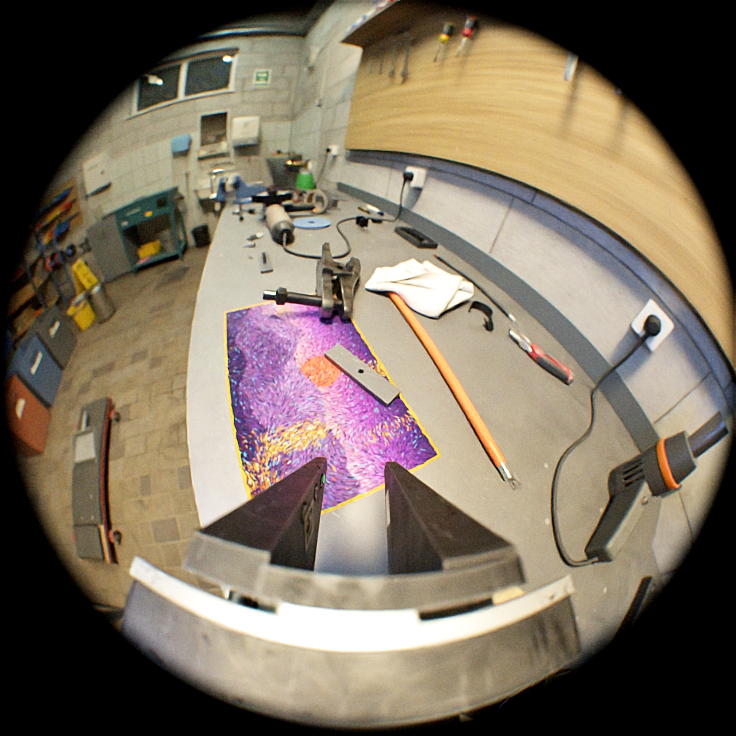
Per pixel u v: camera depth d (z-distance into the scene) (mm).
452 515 56
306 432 214
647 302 205
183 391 1076
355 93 650
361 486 188
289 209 630
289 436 208
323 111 1049
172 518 642
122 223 1242
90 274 1164
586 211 251
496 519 177
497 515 180
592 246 289
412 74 373
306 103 1256
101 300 1126
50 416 538
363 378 258
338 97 828
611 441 256
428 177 613
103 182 846
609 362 316
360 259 484
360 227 657
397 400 256
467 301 440
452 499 190
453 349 331
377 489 189
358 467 200
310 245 506
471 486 200
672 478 91
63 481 394
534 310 461
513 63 143
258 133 1575
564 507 183
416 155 609
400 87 448
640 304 229
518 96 210
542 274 422
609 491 190
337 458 202
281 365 261
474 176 471
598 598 85
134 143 841
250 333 286
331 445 210
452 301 388
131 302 1479
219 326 287
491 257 525
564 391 317
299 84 1261
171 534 591
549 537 159
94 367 955
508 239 470
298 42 767
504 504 188
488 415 262
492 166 384
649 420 228
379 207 894
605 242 259
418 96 422
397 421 238
